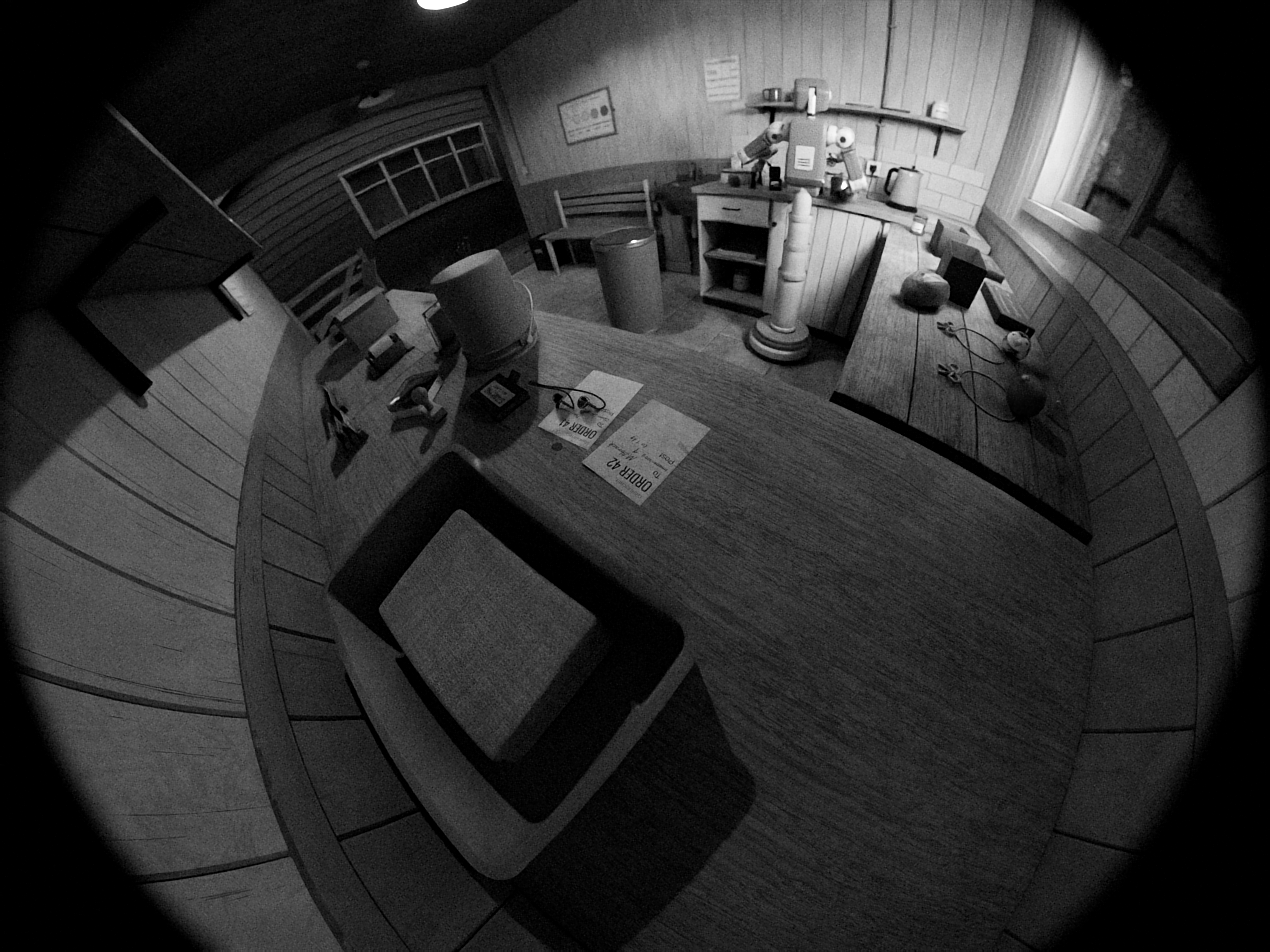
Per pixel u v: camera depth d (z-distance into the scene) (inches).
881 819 5.39
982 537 9.76
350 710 8.46
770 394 16.77
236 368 18.42
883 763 6.53
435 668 9.04
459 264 19.25
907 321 19.29
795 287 53.89
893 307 20.63
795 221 43.66
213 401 12.52
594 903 5.35
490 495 15.73
